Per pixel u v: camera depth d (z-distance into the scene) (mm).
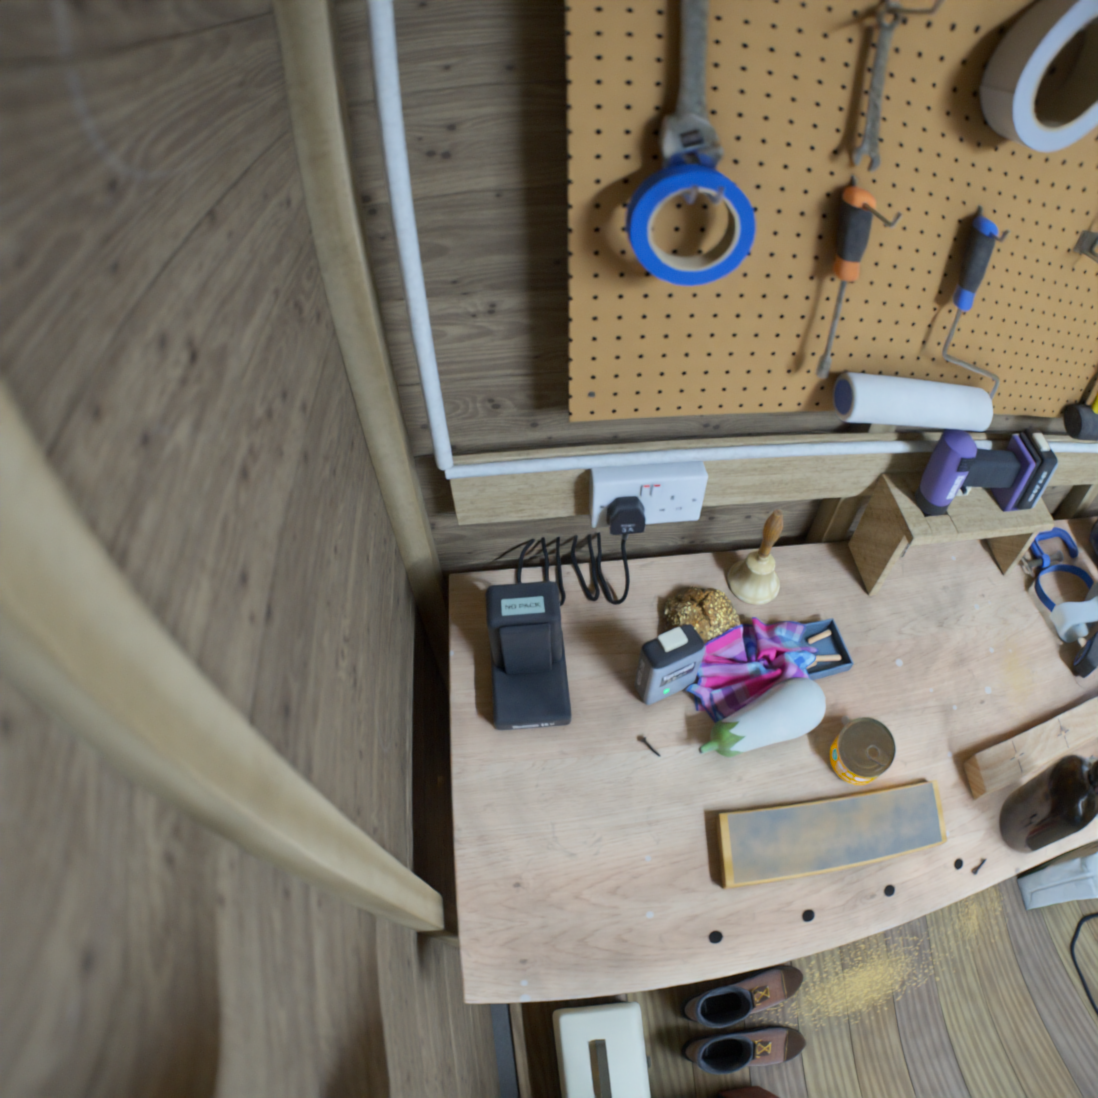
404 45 446
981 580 965
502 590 806
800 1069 1113
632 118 476
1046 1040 1087
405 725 872
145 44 220
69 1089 147
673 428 868
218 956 259
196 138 289
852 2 368
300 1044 312
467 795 787
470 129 531
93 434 229
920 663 878
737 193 487
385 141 465
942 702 835
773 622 933
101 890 182
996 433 844
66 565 156
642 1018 1258
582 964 651
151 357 281
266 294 448
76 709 175
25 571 134
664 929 675
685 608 911
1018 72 368
